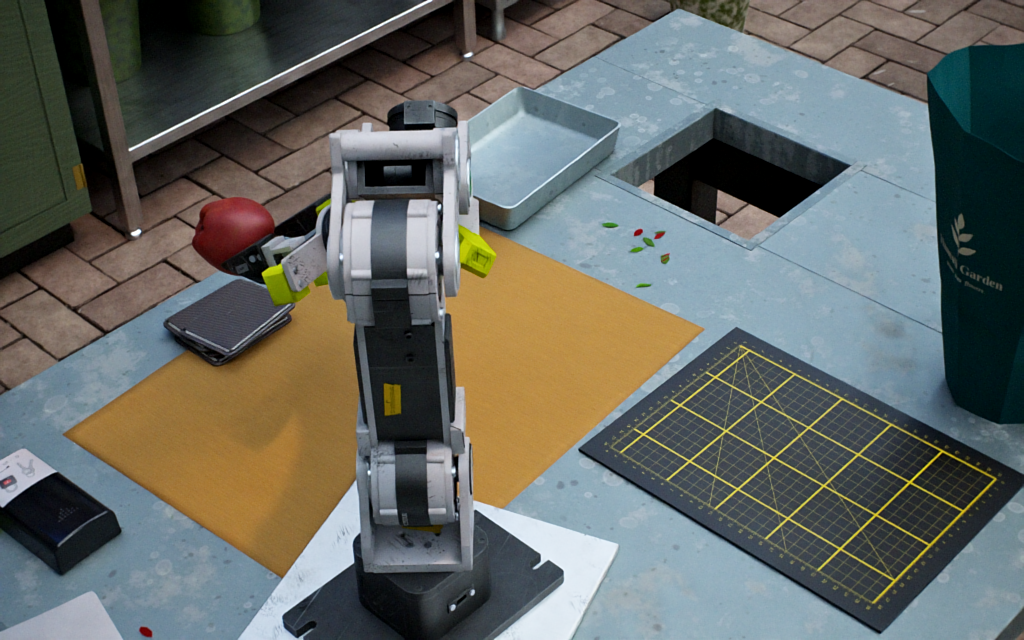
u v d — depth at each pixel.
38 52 2.846
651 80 1.845
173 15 3.487
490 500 1.319
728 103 1.801
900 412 1.386
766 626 1.208
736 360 1.446
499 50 3.738
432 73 3.665
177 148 3.438
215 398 1.427
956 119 1.206
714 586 1.240
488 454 1.362
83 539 1.269
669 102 1.806
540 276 1.557
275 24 3.443
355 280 0.978
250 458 1.365
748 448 1.355
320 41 3.380
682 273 1.555
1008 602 1.221
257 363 1.463
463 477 1.127
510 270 1.565
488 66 3.682
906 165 1.694
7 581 1.262
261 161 3.391
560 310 1.514
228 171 3.363
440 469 1.111
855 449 1.351
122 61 3.238
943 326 1.382
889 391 1.413
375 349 1.052
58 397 1.434
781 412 1.390
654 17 3.848
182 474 1.352
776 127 1.757
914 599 1.225
